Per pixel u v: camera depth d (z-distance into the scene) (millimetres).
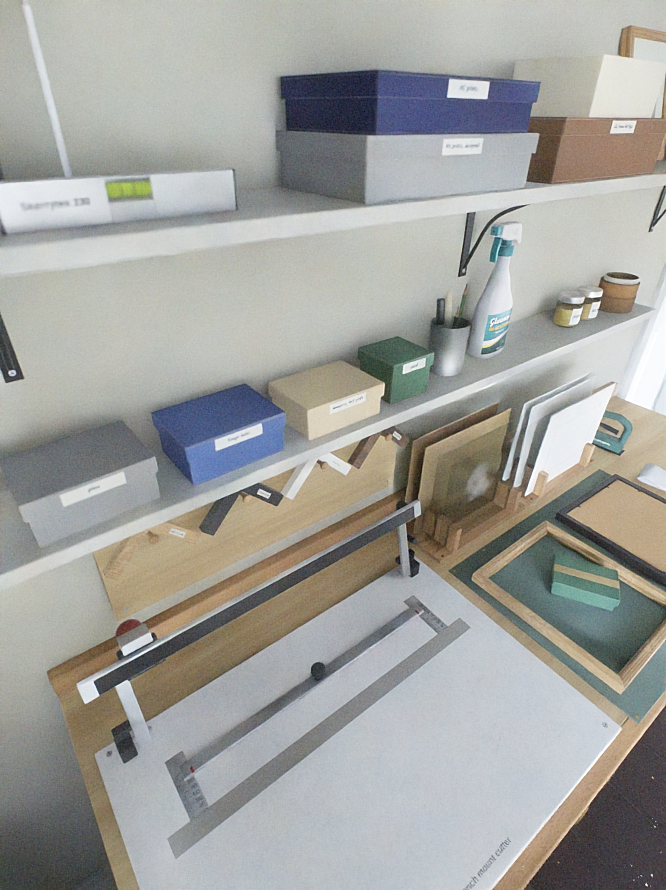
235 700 869
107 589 856
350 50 711
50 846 1104
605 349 1706
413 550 1197
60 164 568
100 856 1239
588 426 1394
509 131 690
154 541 795
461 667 926
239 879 666
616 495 1345
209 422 716
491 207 713
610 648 978
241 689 886
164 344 740
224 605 819
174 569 930
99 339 680
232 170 531
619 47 1055
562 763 790
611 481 1389
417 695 880
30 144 544
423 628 995
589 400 1305
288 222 531
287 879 667
